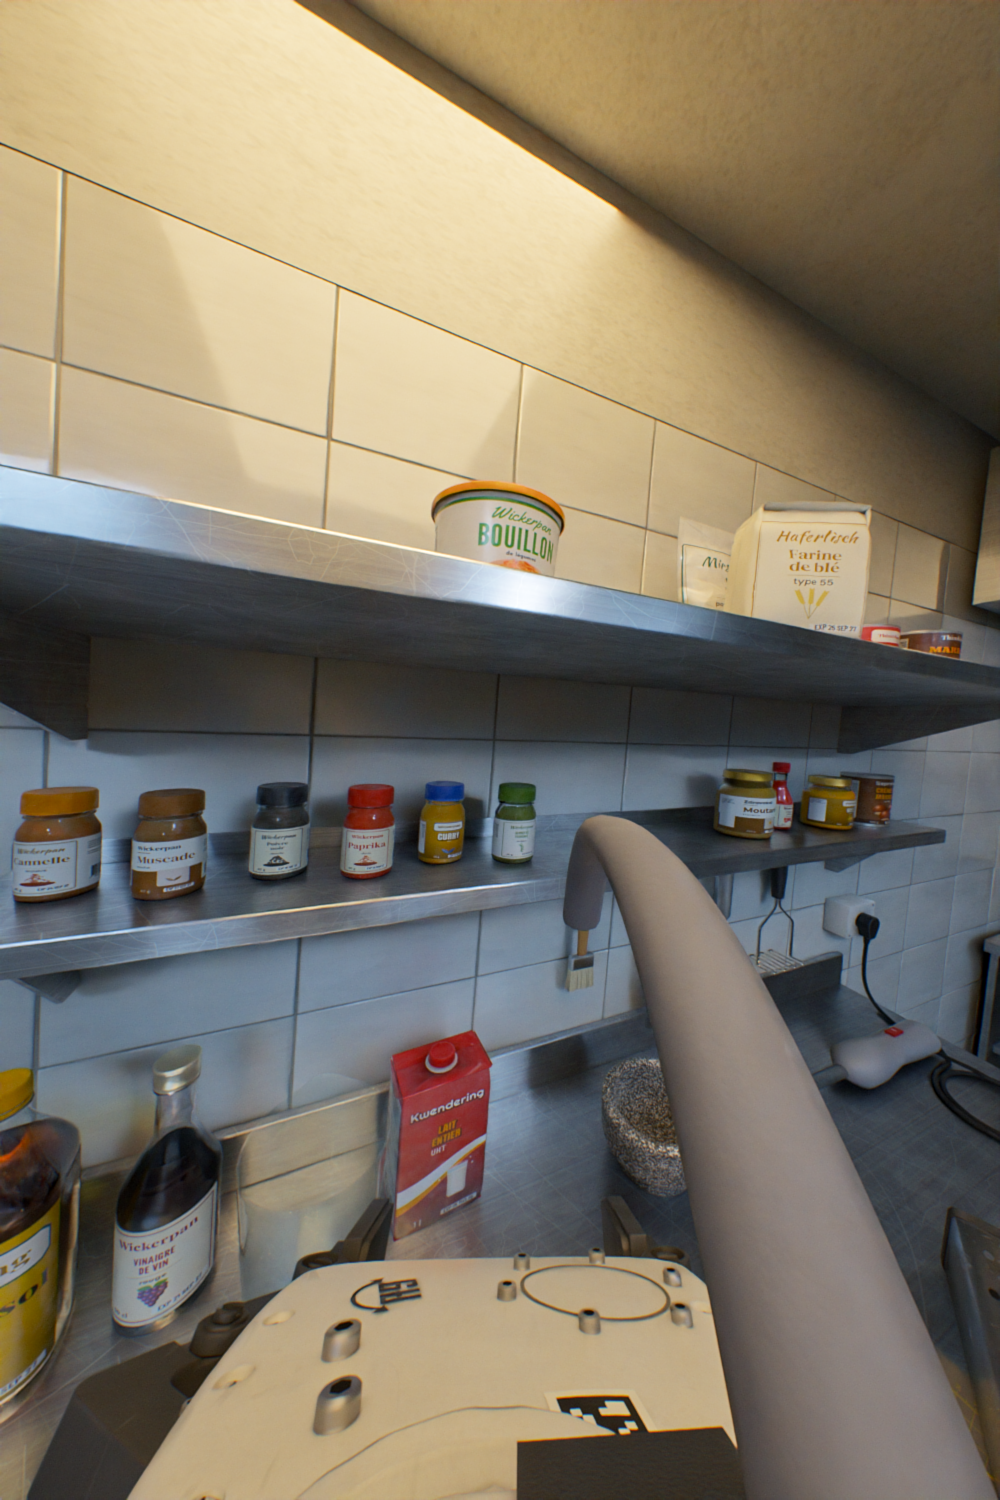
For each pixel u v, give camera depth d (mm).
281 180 414
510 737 552
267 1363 71
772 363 692
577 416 559
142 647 396
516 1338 73
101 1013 403
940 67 450
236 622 289
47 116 348
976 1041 1182
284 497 433
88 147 359
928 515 905
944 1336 359
